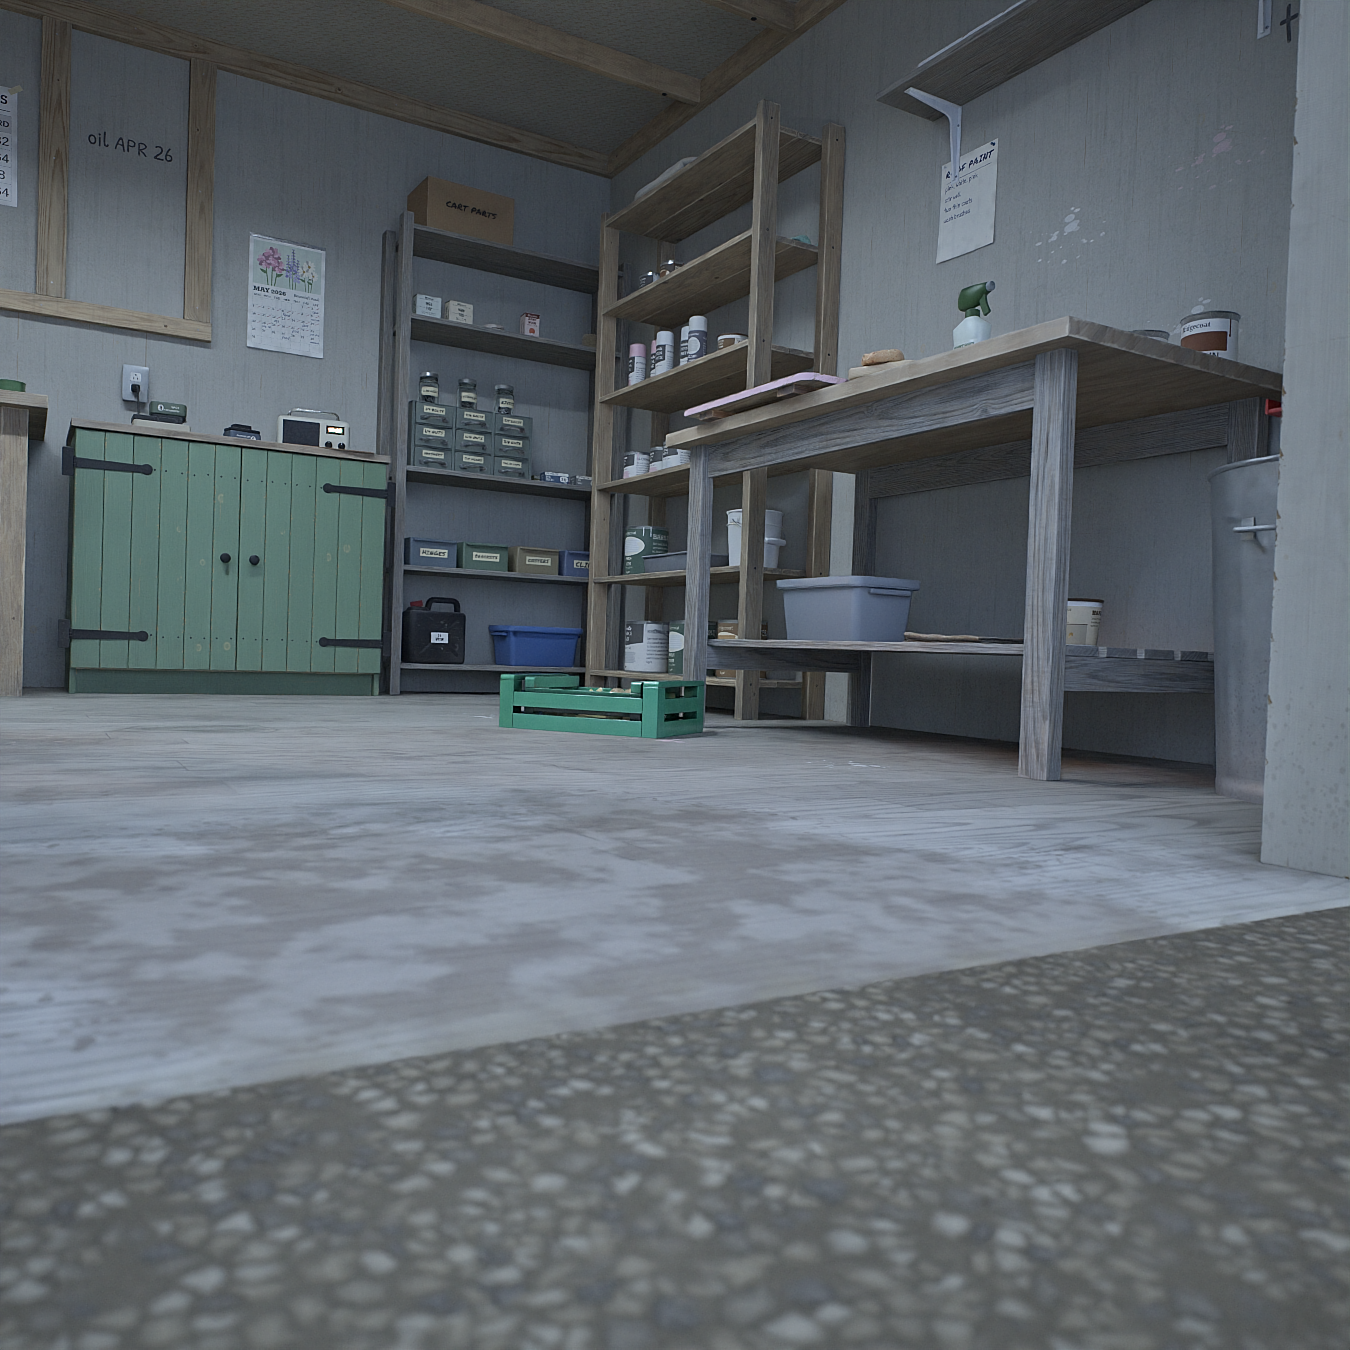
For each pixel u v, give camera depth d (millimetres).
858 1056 578
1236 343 2210
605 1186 429
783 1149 466
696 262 3686
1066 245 2775
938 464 3019
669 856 1118
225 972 683
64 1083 508
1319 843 1148
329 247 4341
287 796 1443
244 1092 505
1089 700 2688
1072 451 1961
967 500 3049
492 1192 421
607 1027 608
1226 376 2101
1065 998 690
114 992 638
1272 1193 442
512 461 4490
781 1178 440
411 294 4208
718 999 664
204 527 3725
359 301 4407
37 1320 333
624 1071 546
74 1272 359
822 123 3641
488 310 4684
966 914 909
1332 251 1149
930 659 3160
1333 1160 474
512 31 3838
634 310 4219
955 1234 402
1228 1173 458
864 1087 536
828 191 3505
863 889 992
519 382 4768
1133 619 2587
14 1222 388
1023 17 2657
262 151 4201
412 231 4201
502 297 4714
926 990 697
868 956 771
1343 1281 380
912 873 1074
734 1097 519
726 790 1666
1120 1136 491
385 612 4505
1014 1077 556
